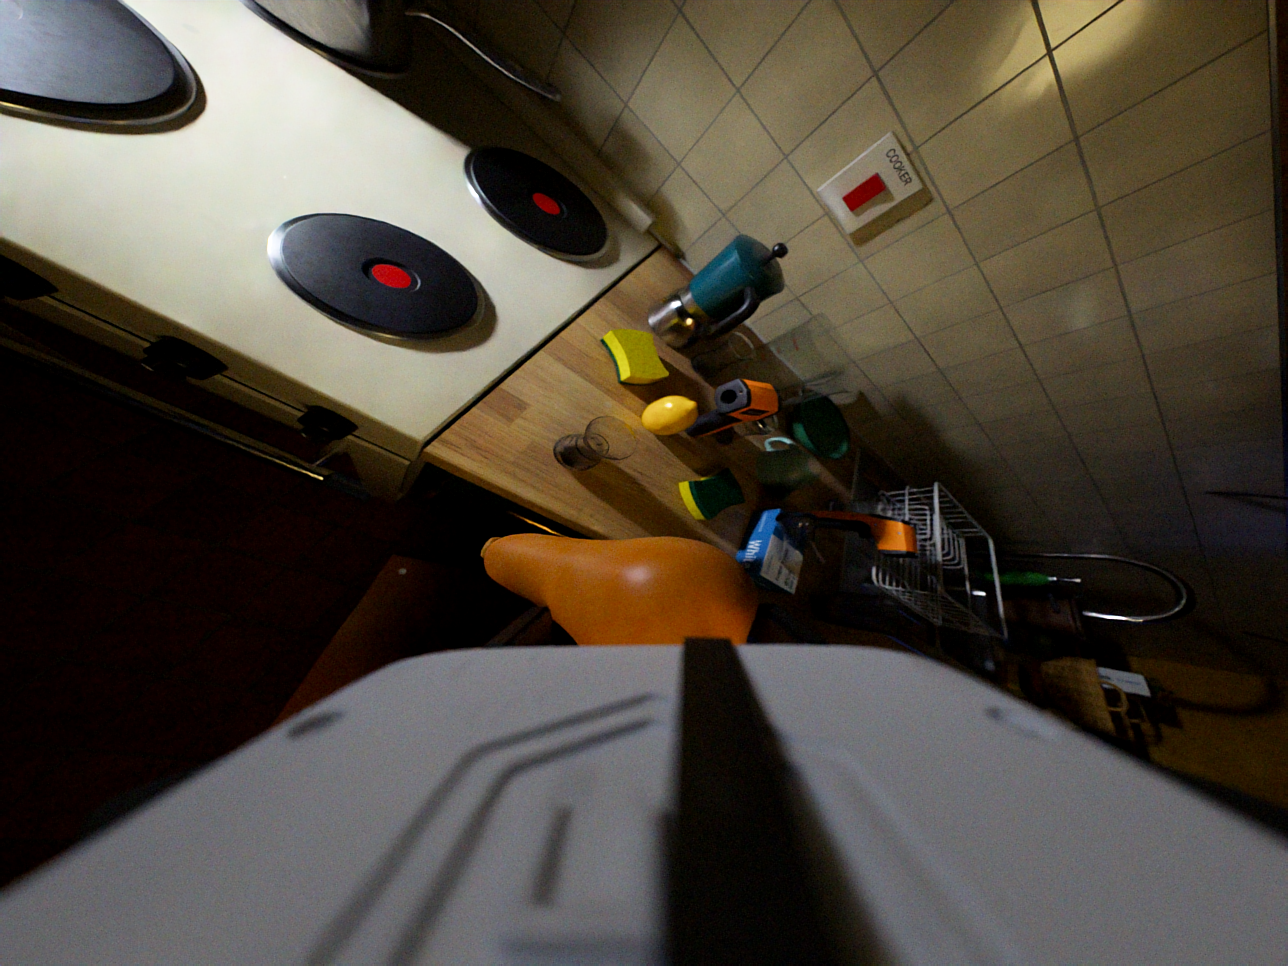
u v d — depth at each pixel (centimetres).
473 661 5.7
